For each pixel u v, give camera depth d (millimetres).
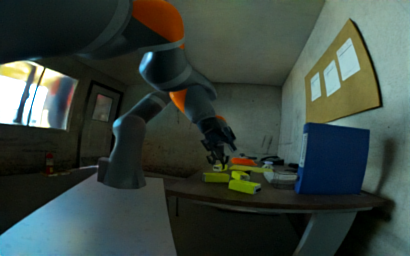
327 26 857
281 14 1058
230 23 1349
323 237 413
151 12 217
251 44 1726
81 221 343
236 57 2135
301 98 1811
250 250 927
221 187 594
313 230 427
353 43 585
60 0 55
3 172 1171
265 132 3041
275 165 1452
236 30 1468
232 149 562
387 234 282
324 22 879
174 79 421
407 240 173
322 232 417
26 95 3468
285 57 1895
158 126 3495
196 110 578
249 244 1016
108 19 110
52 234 231
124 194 651
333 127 515
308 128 542
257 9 1056
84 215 383
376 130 539
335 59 849
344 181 486
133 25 227
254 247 967
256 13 1119
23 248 133
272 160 1508
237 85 3213
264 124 3055
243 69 2525
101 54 228
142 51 306
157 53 330
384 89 461
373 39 428
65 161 2349
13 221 561
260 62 2184
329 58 935
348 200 407
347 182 482
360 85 622
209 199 475
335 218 414
